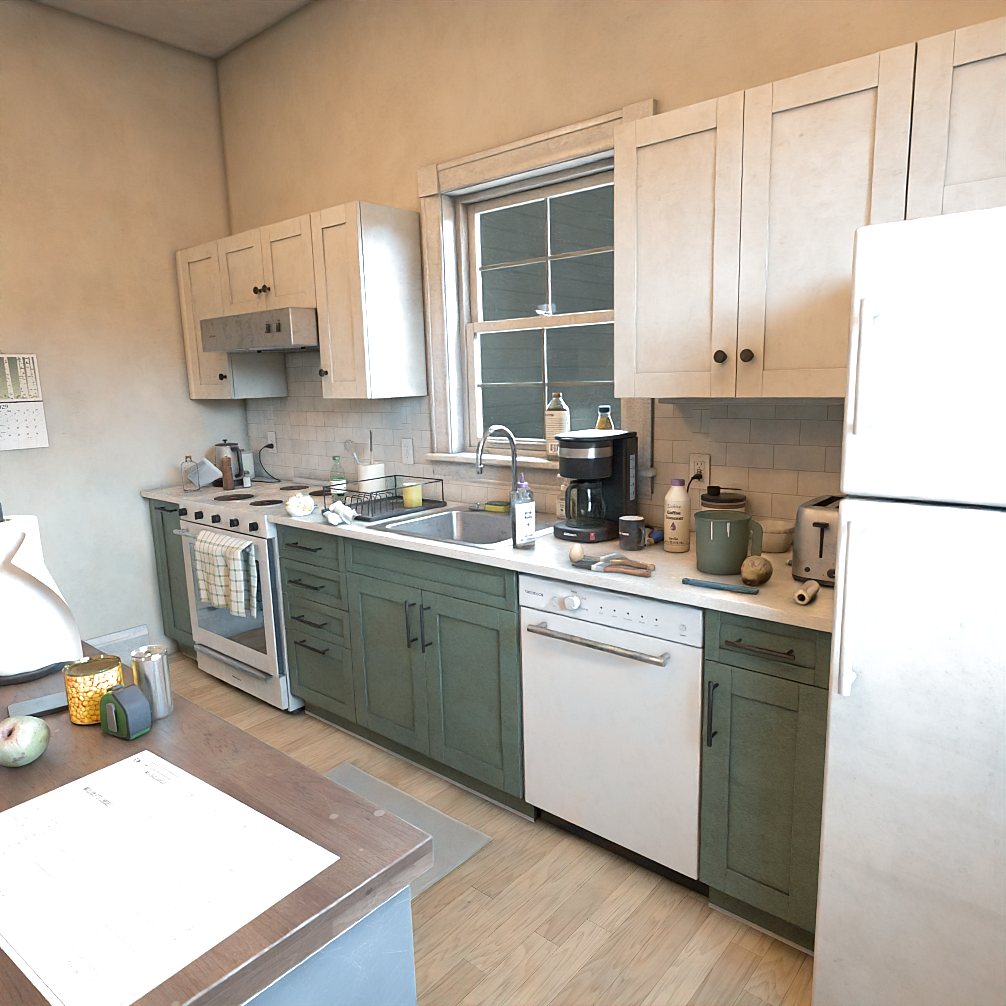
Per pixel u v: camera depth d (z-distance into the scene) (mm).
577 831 2302
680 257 1989
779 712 1710
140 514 3779
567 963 1810
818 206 1743
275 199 3689
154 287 3723
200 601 3277
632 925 1928
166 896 771
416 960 1833
